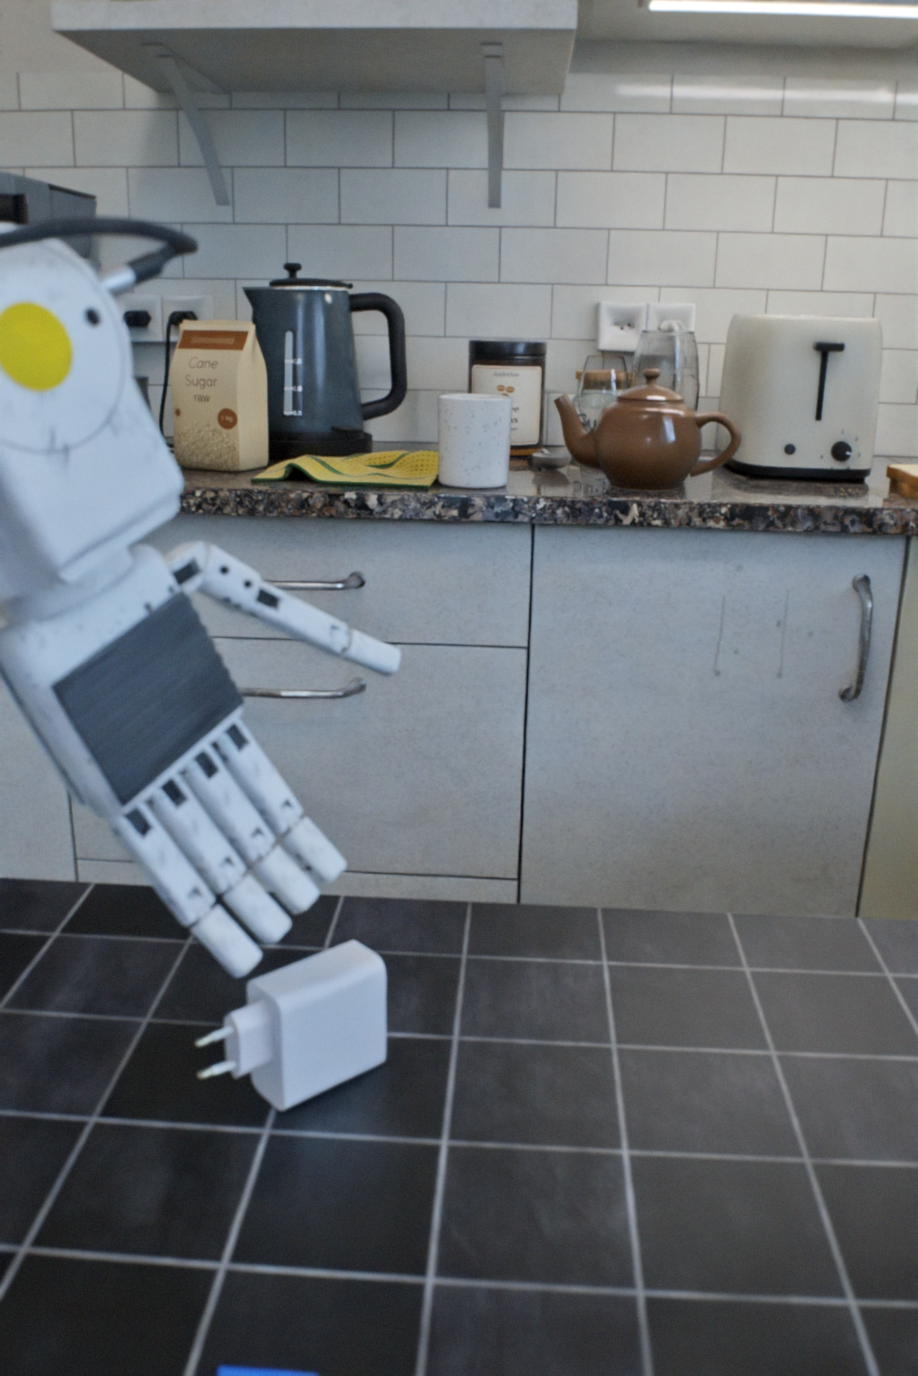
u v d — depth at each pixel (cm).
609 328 162.1
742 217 159.8
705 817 138.3
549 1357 43.2
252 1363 42.6
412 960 70.1
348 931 73.3
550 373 167.7
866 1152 54.3
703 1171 53.0
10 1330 43.6
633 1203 51.0
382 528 130.0
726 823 138.4
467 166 159.8
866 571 128.4
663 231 161.0
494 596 131.6
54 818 143.2
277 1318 44.6
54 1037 61.8
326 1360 42.8
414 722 136.7
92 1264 46.9
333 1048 57.3
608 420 128.1
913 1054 61.7
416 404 170.1
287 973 56.8
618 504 123.7
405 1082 58.9
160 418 159.1
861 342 134.9
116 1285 45.9
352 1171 52.6
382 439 171.9
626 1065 60.6
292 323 147.4
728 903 141.5
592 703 134.8
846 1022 64.5
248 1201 50.7
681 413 126.3
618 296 163.9
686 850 139.7
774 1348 43.6
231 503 126.0
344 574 131.8
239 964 48.8
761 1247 48.6
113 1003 65.0
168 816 48.6
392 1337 43.9
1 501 39.4
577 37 152.7
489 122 145.8
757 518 123.3
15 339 38.1
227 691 49.7
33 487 38.6
